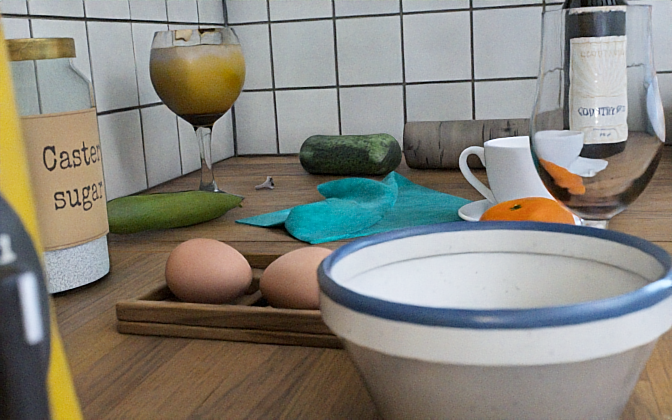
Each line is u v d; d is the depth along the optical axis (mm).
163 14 1072
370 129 1260
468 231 378
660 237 655
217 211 817
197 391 403
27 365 136
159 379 421
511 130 1020
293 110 1282
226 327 471
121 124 961
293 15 1253
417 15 1210
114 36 947
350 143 1052
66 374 190
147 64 1026
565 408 270
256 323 462
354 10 1230
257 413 375
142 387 412
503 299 371
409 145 1059
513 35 1185
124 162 967
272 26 1264
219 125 1256
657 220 715
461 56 1208
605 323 255
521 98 1200
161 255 688
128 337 488
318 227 728
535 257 371
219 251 502
